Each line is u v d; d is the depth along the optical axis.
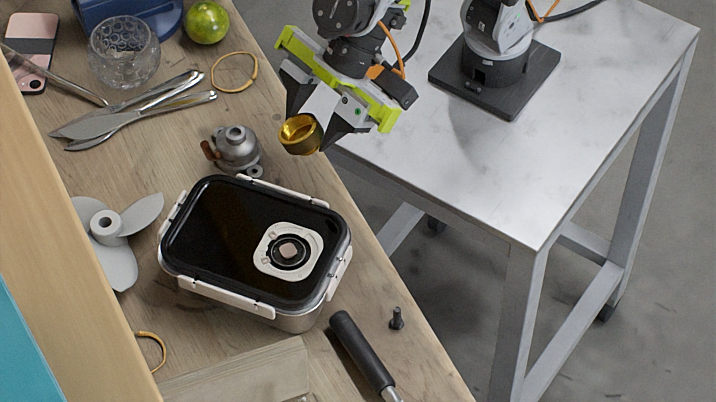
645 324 2.688
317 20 1.557
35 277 0.521
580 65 1.994
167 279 1.703
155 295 1.690
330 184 1.782
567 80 1.978
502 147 1.910
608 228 2.820
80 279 0.520
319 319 1.666
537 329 2.686
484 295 2.733
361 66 1.622
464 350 2.663
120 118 1.835
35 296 0.516
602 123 1.931
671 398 2.595
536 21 2.044
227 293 1.594
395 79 1.684
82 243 0.530
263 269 1.613
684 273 2.754
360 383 1.615
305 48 1.664
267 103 1.862
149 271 1.710
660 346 2.660
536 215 1.843
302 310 1.593
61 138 1.834
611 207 2.850
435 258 2.785
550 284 2.745
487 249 2.796
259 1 3.203
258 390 1.558
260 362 1.513
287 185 1.783
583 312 2.465
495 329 2.688
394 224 2.582
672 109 2.148
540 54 1.987
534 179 1.878
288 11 3.183
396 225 2.581
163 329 1.662
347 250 1.625
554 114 1.942
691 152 2.928
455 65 1.978
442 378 1.617
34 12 1.966
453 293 2.737
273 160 1.806
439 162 1.897
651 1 3.181
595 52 2.007
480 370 2.637
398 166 1.895
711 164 2.909
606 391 2.606
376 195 2.878
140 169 1.802
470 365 2.643
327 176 1.790
